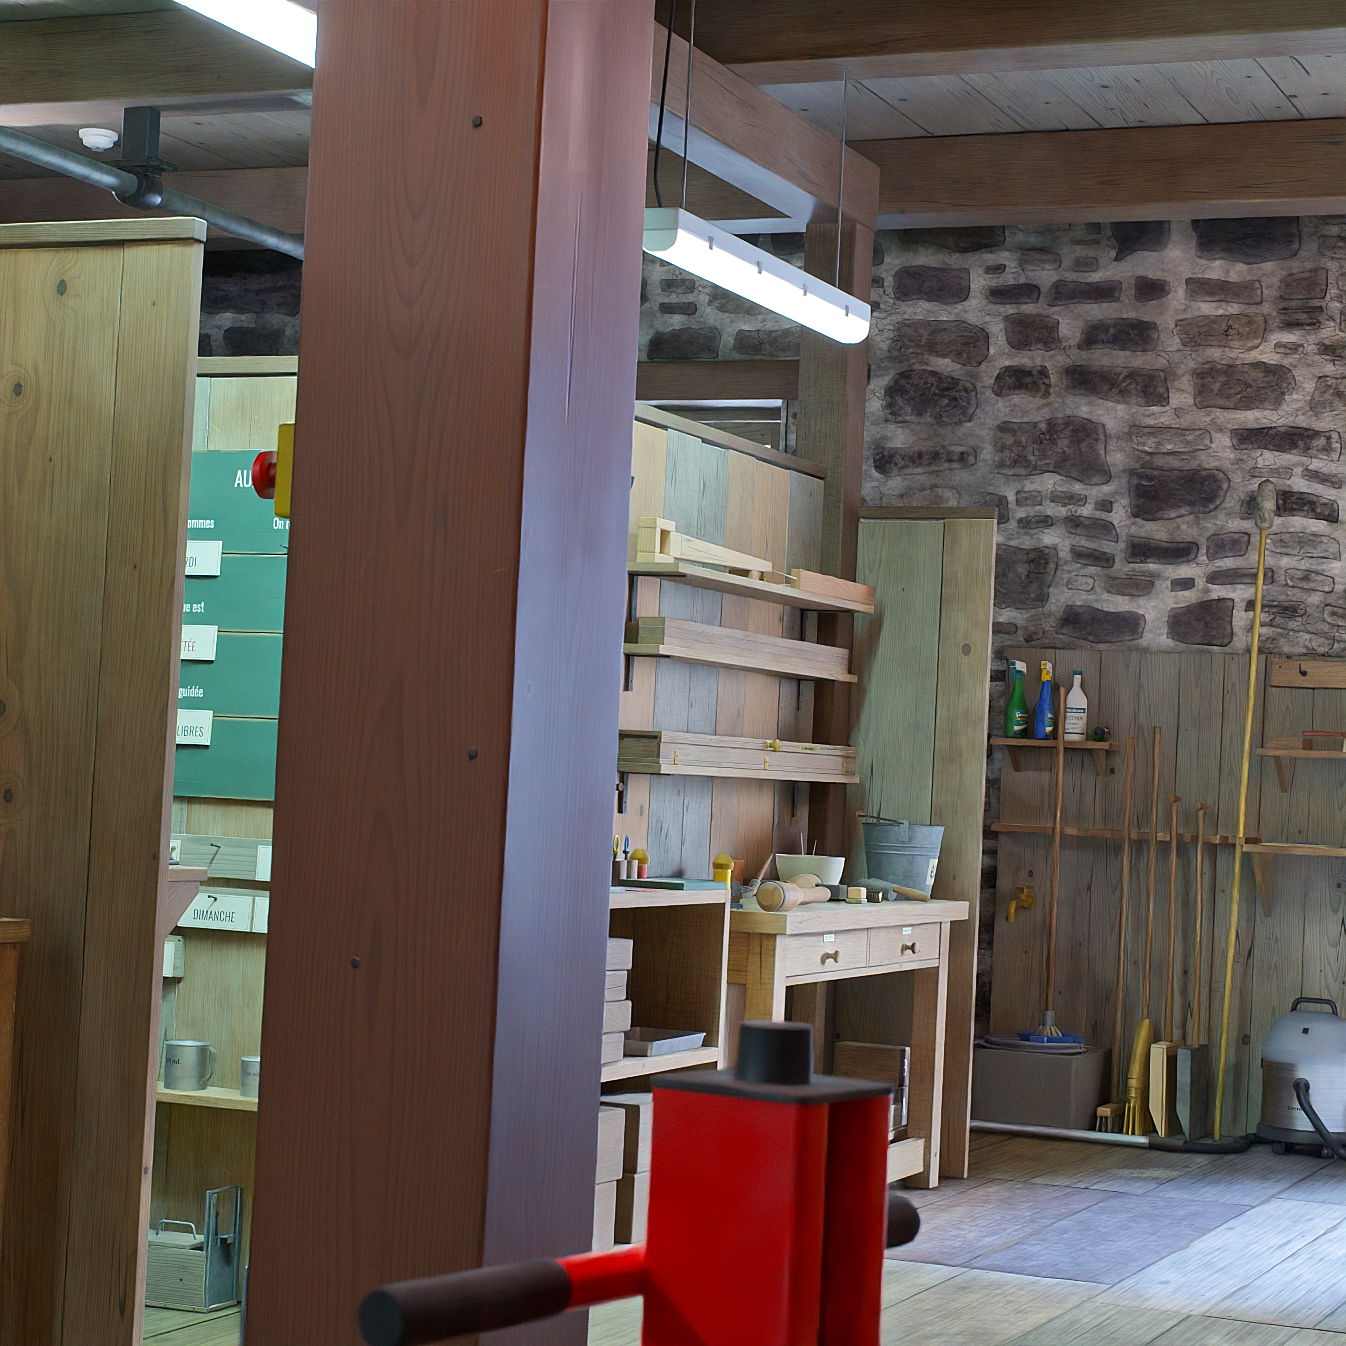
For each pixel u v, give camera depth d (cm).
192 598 592.2
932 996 799.1
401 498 227.4
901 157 918.6
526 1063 227.3
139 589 441.2
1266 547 969.1
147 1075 436.1
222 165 1016.1
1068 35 700.6
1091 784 985.5
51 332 450.3
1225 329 978.4
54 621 447.3
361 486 228.9
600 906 239.2
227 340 1136.3
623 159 238.8
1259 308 975.2
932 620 831.8
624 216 239.3
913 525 835.7
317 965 228.2
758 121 759.1
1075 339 1000.1
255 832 585.1
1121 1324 606.6
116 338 445.4
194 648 590.2
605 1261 101.2
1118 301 994.8
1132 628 985.7
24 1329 442.6
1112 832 958.1
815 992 812.9
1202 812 951.9
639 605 715.6
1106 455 993.5
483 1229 221.4
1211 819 968.4
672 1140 102.1
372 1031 225.9
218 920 584.5
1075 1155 890.1
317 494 230.4
